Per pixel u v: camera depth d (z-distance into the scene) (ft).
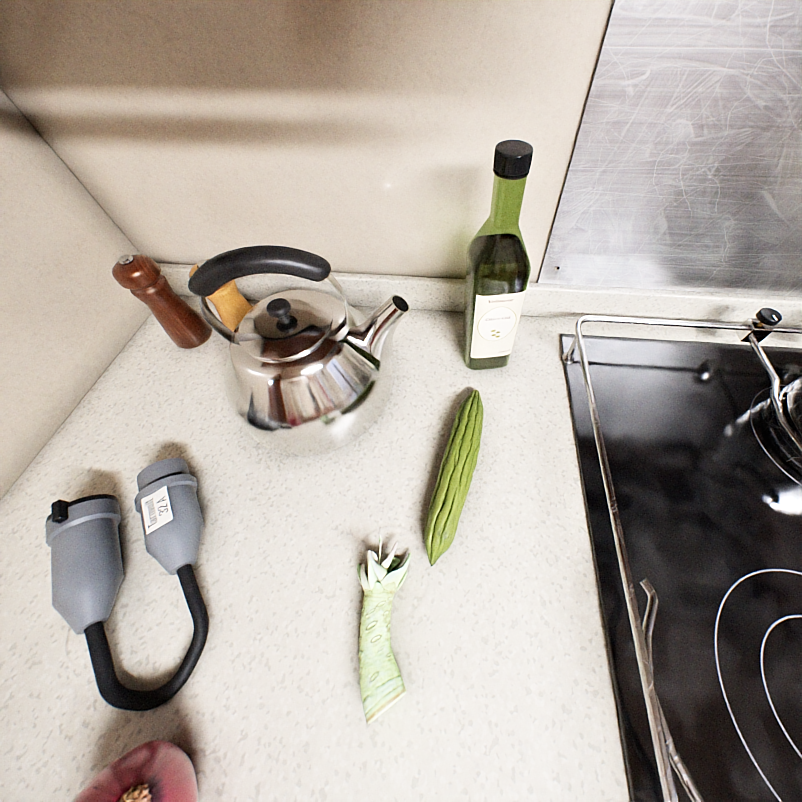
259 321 1.208
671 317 1.710
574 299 1.676
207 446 1.394
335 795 0.849
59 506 1.078
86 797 0.720
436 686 0.963
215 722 0.927
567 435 1.402
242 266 0.986
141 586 1.112
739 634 1.007
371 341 1.320
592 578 1.110
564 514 1.224
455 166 1.286
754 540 1.151
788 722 0.900
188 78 1.141
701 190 1.258
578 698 0.945
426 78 1.082
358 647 1.015
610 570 1.106
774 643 0.994
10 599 1.096
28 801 0.849
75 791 0.858
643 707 0.920
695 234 1.395
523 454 1.357
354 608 1.071
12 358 1.290
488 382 1.559
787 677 0.951
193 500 1.178
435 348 1.679
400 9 0.963
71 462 1.361
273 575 1.126
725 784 0.839
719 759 0.863
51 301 1.400
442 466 1.237
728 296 1.596
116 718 0.933
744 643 0.995
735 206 1.292
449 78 1.077
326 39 1.030
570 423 1.433
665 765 0.741
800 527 1.173
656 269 1.543
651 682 0.819
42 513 1.249
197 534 1.123
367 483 1.298
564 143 1.191
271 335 1.169
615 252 1.494
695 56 0.973
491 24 0.971
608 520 1.193
